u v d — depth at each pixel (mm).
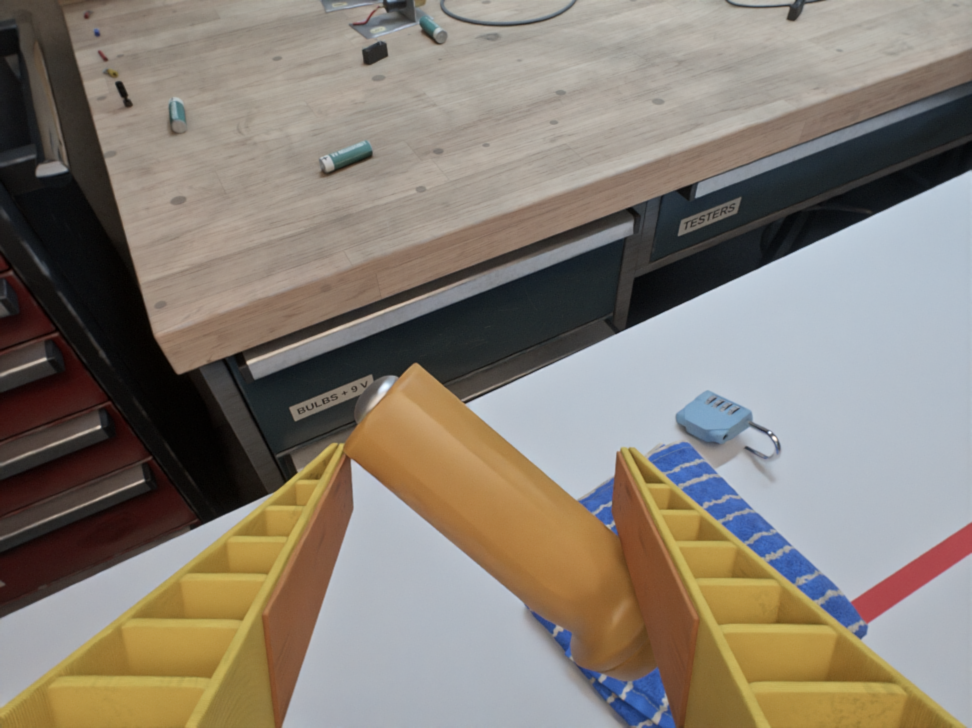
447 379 738
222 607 121
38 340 672
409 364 691
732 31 769
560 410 604
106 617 495
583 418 597
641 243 739
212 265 533
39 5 885
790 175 786
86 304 726
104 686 94
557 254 643
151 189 604
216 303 505
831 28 766
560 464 567
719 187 691
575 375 630
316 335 572
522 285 692
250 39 798
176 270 531
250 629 107
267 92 713
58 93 961
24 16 802
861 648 104
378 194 588
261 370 564
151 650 108
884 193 2044
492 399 615
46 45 917
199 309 501
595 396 613
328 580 156
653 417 596
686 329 663
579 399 611
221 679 96
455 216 564
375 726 442
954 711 437
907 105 754
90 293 767
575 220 613
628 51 746
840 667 108
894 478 548
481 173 603
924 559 503
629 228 667
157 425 832
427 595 498
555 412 603
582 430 589
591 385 621
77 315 675
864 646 104
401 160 621
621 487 173
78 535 877
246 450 663
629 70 718
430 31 774
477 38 780
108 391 751
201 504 951
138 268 534
